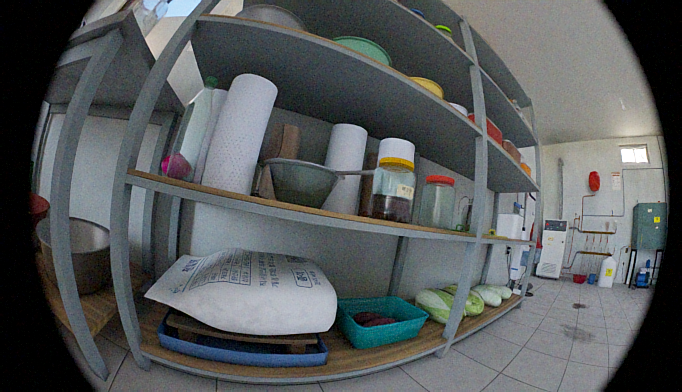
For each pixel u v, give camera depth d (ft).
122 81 0.876
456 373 1.592
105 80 0.710
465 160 3.226
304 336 1.510
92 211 1.253
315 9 1.935
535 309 3.098
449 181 2.104
